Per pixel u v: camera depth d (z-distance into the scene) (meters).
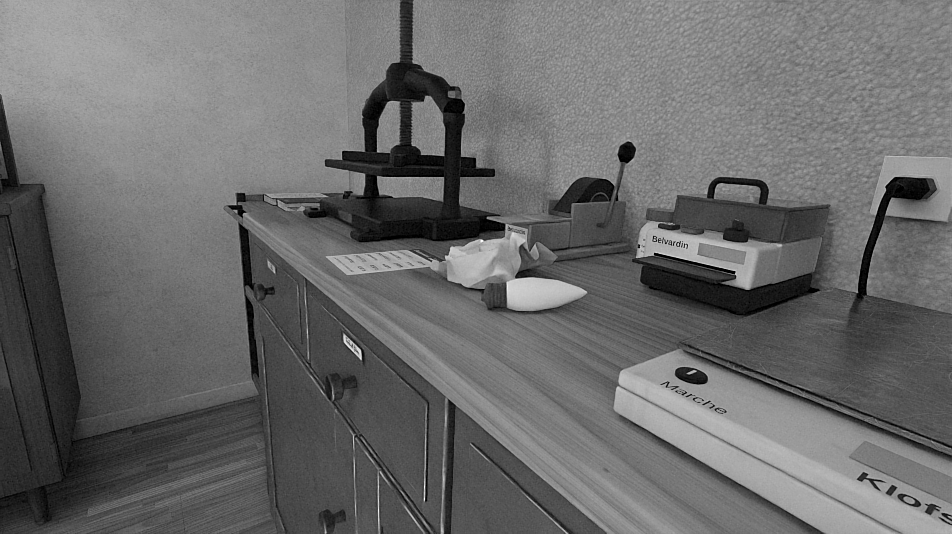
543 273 0.622
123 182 1.482
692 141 0.713
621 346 0.397
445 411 0.380
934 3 0.485
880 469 0.197
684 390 0.257
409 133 0.926
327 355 0.626
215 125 1.591
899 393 0.248
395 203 1.013
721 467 0.233
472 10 1.118
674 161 0.740
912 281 0.524
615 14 0.798
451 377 0.345
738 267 0.475
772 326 0.340
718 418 0.233
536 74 0.968
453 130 0.778
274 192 1.751
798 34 0.586
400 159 0.805
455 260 0.522
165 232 1.579
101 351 1.553
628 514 0.221
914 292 0.524
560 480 0.258
